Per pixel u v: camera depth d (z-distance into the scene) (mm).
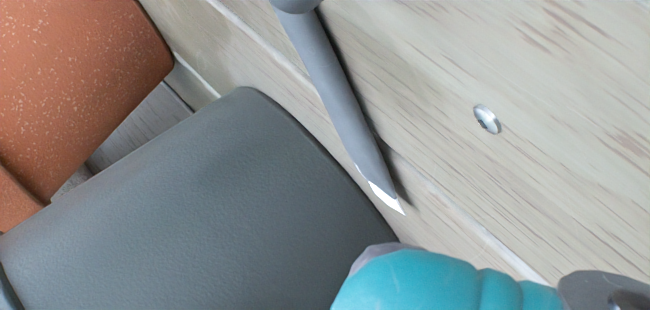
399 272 62
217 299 230
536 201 141
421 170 184
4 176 326
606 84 97
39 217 256
